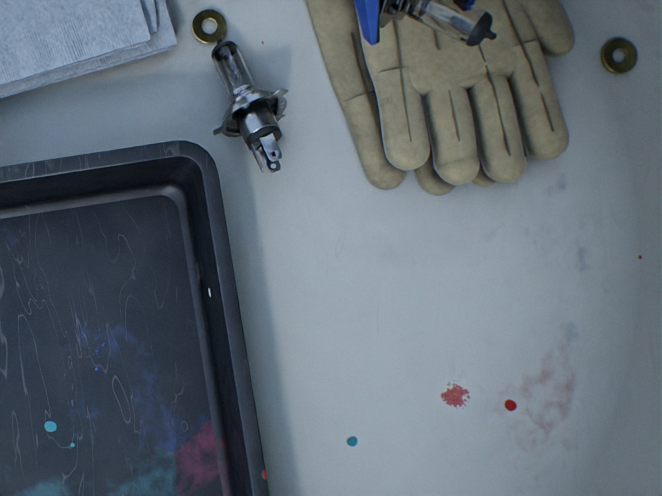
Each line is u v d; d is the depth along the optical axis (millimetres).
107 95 470
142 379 457
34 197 448
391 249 465
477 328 463
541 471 459
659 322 464
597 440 460
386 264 465
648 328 464
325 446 459
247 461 400
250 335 462
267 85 470
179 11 473
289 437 459
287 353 462
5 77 438
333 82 468
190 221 457
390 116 444
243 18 473
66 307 459
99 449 454
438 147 448
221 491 453
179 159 414
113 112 469
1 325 458
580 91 471
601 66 472
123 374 457
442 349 462
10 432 455
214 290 420
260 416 460
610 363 462
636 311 464
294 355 462
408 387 461
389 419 460
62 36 437
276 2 473
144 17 437
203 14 470
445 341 463
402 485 458
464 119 444
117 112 469
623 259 466
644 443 460
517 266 465
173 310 459
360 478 458
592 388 462
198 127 469
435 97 445
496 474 459
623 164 469
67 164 407
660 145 470
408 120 443
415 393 461
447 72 445
